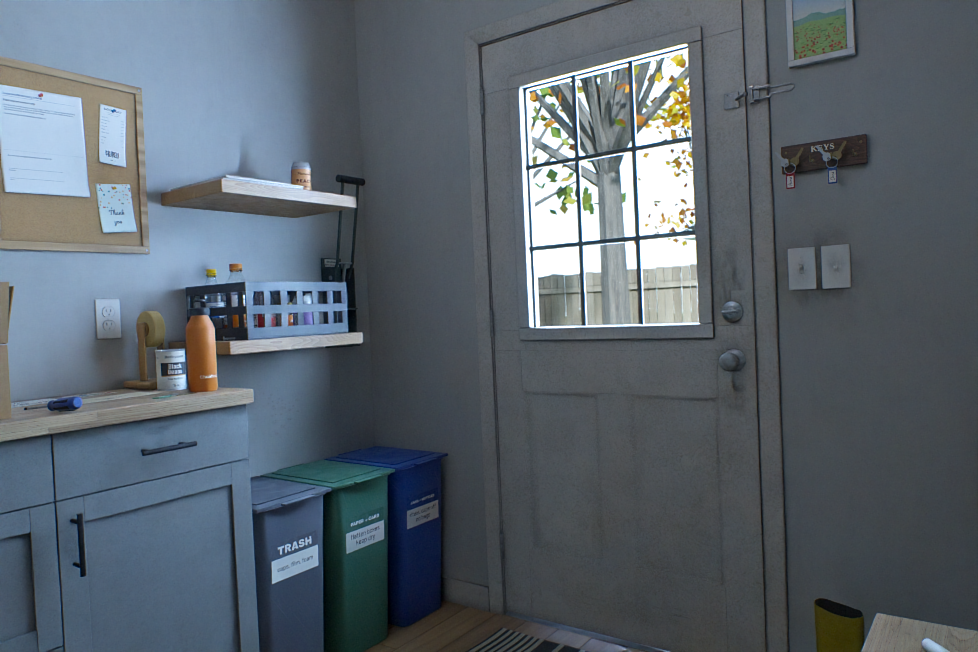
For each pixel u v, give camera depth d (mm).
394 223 2822
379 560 2398
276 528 2058
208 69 2359
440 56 2655
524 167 2463
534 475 2497
